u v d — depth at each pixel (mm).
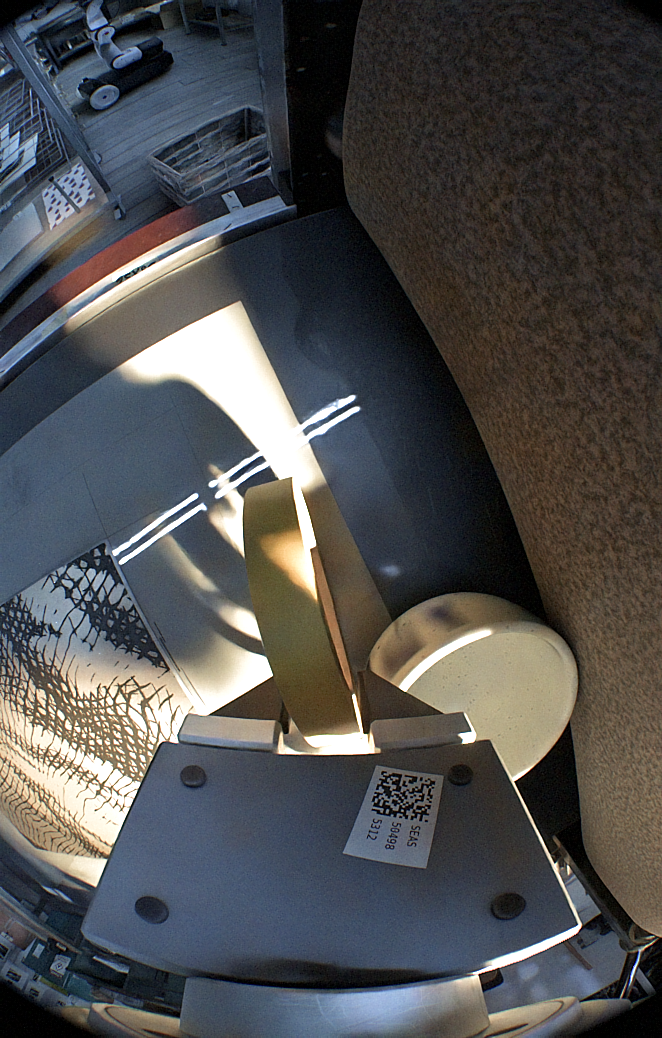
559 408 90
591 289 57
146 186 1037
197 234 201
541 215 56
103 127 982
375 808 58
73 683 195
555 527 120
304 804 60
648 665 82
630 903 73
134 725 198
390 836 51
